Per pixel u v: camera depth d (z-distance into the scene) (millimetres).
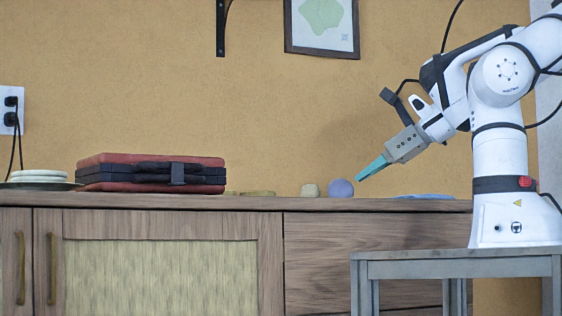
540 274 1636
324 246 2090
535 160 3065
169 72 2451
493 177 1861
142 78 2412
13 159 2222
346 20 2732
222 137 2509
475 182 1894
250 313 1993
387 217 2181
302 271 2056
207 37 2515
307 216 2076
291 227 2053
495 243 1813
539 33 1888
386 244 2172
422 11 2888
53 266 1745
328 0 2708
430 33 2895
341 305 2096
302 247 2062
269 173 2568
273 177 2573
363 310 1867
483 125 1903
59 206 1811
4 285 1731
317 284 2071
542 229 1793
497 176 1858
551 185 3016
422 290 2211
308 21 2667
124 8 2405
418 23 2875
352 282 1889
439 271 1768
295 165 2610
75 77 2322
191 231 1936
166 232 1909
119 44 2389
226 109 2523
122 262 1864
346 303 2103
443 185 2860
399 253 1825
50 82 2288
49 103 2282
